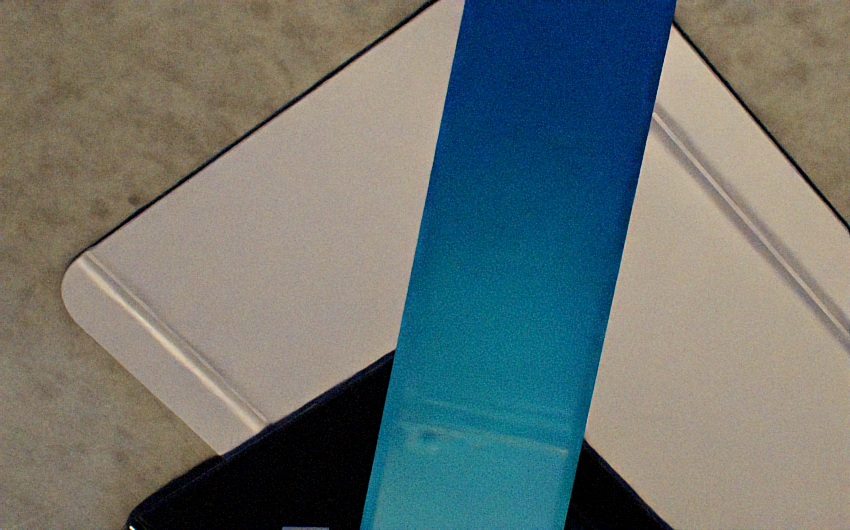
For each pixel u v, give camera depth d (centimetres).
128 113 38.9
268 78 38.0
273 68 37.9
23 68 38.7
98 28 37.9
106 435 43.8
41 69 38.7
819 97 36.5
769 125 37.0
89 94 38.8
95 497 44.9
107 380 42.9
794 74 36.3
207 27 37.6
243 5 37.2
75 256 41.1
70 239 40.9
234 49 37.8
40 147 39.7
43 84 38.8
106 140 39.4
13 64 38.7
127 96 38.7
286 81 38.0
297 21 37.2
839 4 35.4
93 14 37.8
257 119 38.6
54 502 45.2
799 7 35.5
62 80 38.7
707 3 35.8
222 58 37.9
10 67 38.7
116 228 40.6
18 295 41.9
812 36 35.8
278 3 37.1
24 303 42.0
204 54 37.9
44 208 40.5
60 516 45.4
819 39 35.8
